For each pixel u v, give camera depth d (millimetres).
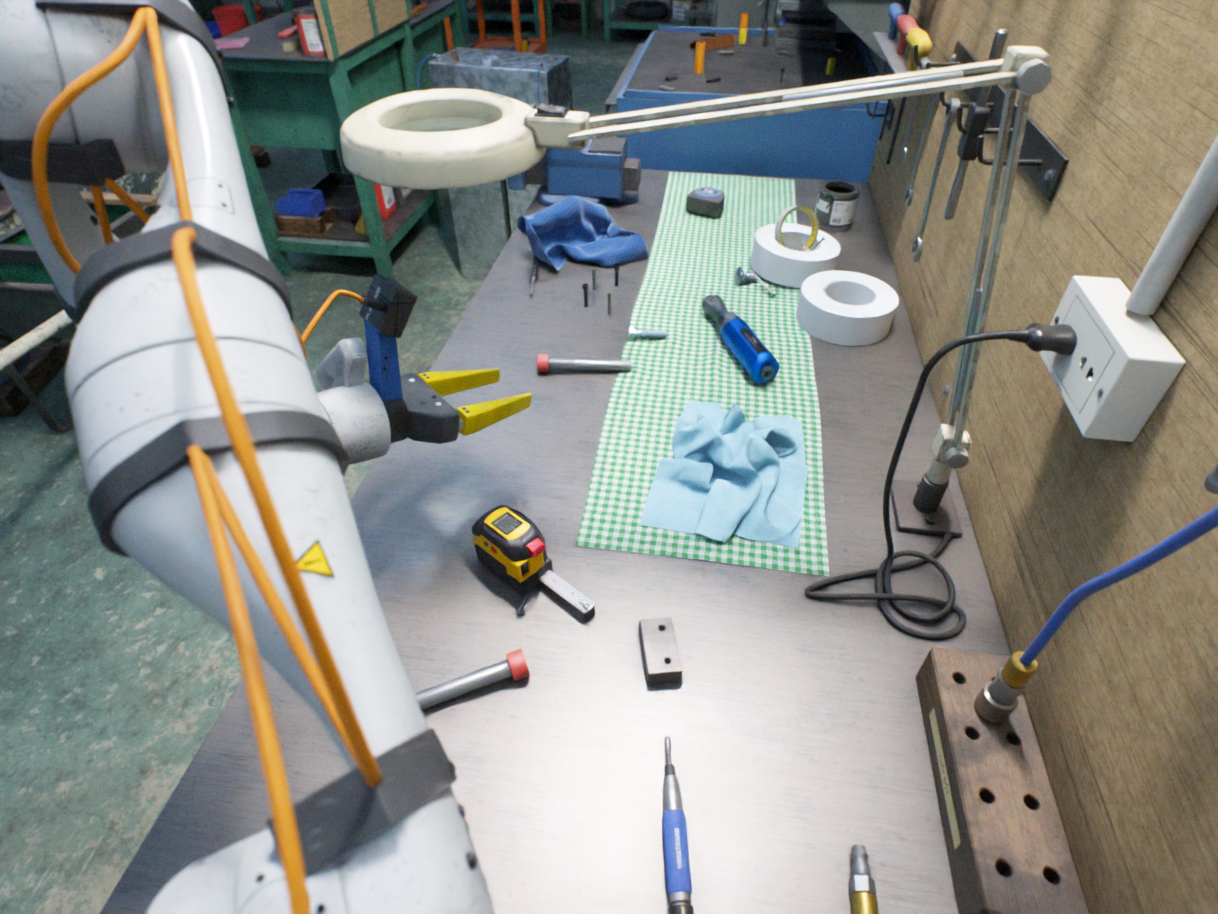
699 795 577
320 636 193
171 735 1503
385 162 547
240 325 287
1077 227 633
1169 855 441
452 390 780
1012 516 703
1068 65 682
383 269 2917
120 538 264
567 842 550
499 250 2886
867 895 507
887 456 889
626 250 1259
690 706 635
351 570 274
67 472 2108
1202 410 452
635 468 868
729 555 766
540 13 5253
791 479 848
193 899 221
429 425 694
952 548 776
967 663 613
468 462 876
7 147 328
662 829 557
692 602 720
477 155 550
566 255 1294
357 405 646
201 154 321
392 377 665
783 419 930
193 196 308
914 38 1073
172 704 1556
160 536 254
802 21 1937
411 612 709
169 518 252
